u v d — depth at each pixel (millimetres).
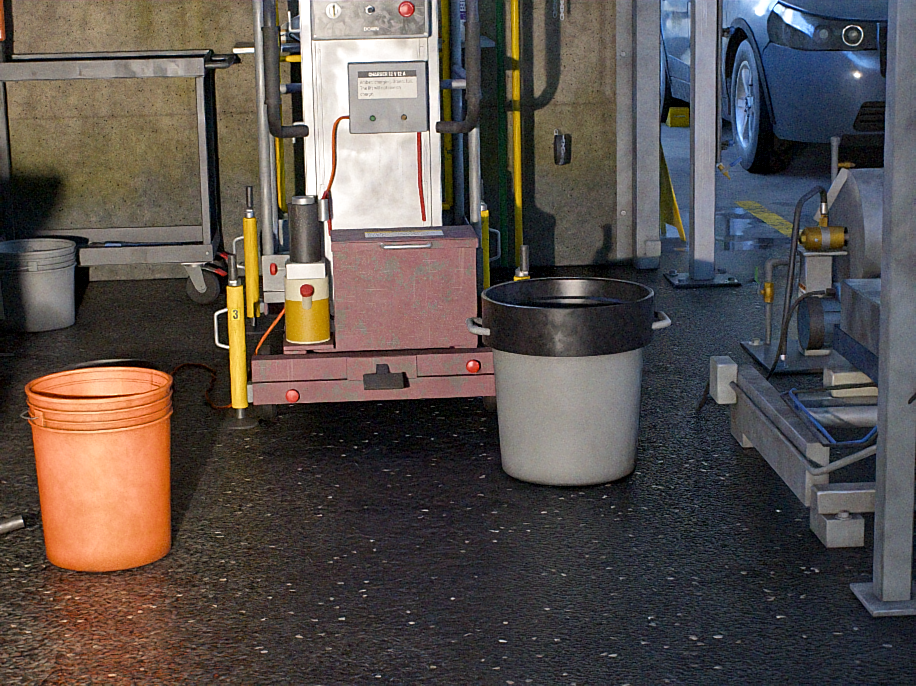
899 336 3545
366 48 4988
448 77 5976
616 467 4499
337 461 4736
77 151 7157
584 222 7352
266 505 4385
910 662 3380
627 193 7335
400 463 4707
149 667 3430
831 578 3820
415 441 4906
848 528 3999
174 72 6561
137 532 3951
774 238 7935
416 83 4946
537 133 7267
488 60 7197
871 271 5524
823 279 5670
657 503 4339
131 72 6551
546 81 7229
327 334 5011
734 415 4770
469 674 3367
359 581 3860
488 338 4486
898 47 3433
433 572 3905
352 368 4915
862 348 4766
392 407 5260
